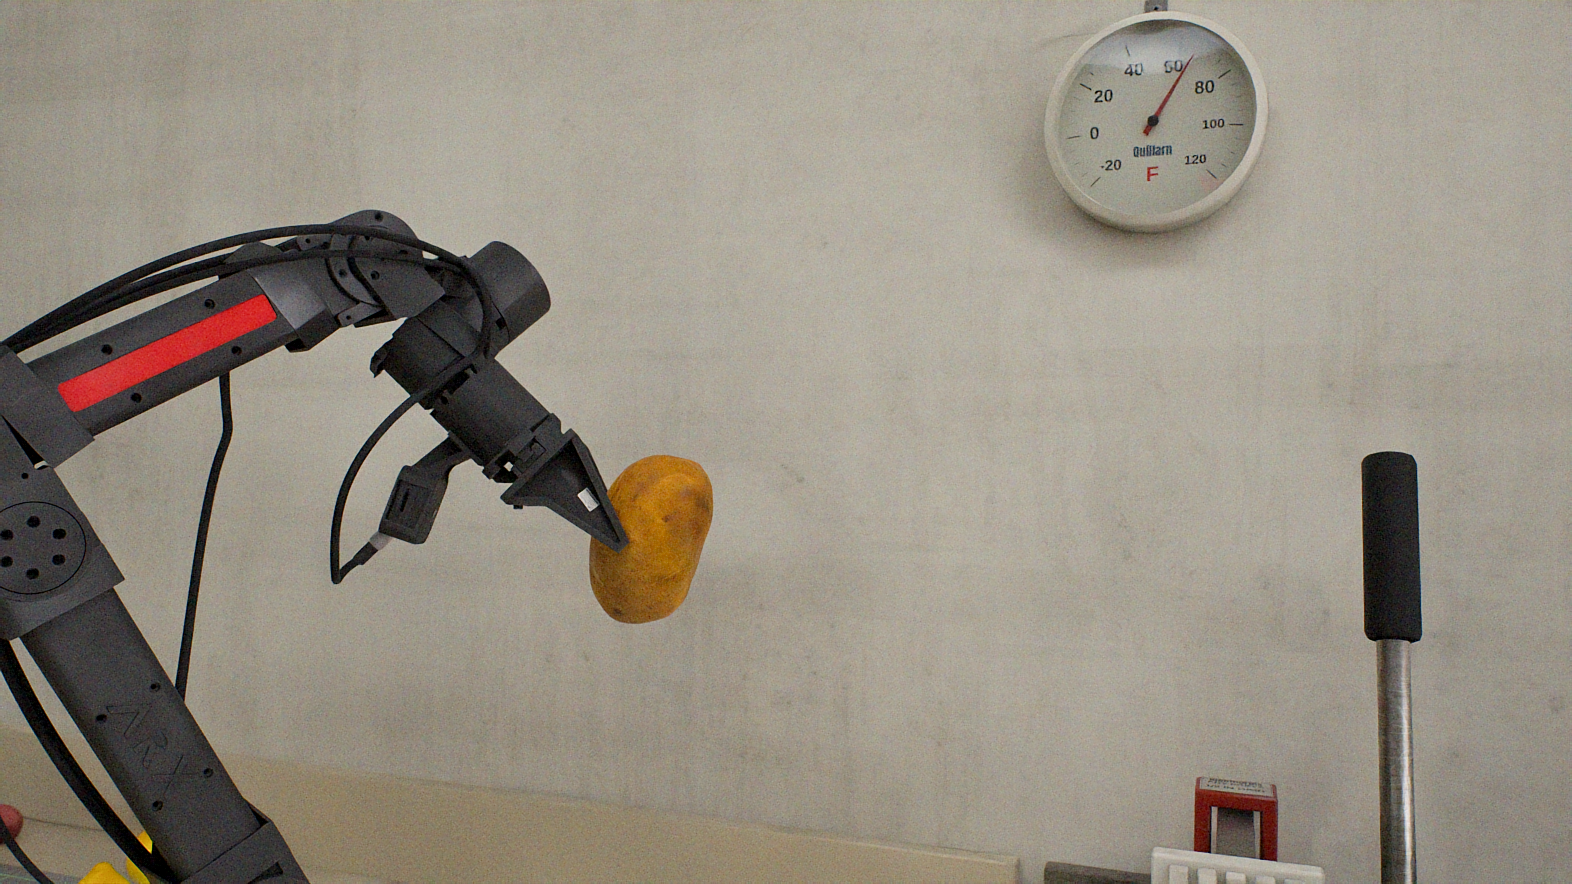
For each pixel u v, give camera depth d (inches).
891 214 36.49
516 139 41.19
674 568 30.73
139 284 27.32
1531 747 30.53
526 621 41.02
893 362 36.46
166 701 26.66
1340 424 32.10
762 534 37.97
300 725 44.44
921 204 36.16
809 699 37.40
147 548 47.13
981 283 35.52
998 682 35.32
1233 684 33.04
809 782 37.40
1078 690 34.51
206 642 46.05
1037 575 34.93
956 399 35.78
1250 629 32.89
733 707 38.31
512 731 41.21
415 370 30.47
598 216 40.06
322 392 44.11
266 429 45.03
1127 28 32.96
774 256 37.84
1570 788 30.23
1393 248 31.66
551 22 40.71
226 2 45.75
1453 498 31.16
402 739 42.83
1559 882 30.31
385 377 43.11
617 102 39.82
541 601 40.81
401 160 42.88
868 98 36.76
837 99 37.11
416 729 42.61
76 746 47.43
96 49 48.13
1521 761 30.61
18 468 24.29
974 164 35.60
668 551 30.42
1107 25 34.25
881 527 36.59
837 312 37.10
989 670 35.42
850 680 36.93
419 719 42.57
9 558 24.47
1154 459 33.78
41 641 25.13
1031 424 35.00
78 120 48.48
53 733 27.54
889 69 36.52
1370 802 31.83
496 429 30.52
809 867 36.60
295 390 44.55
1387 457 28.54
